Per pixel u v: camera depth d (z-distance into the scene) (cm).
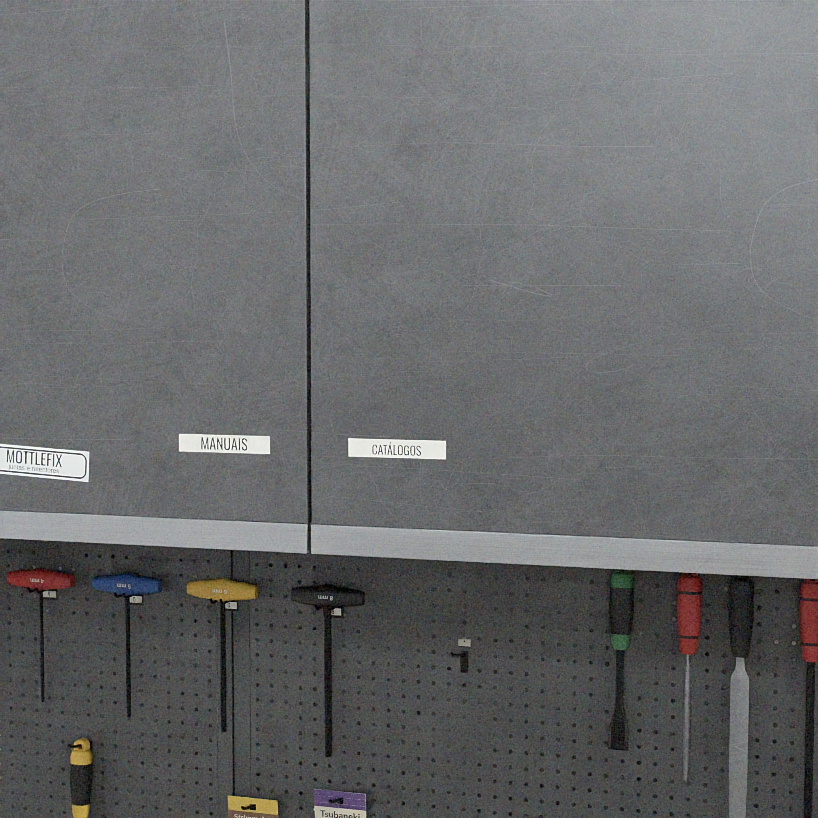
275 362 142.8
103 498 149.1
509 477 136.9
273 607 185.2
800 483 129.5
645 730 172.8
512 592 178.7
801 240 128.1
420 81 136.8
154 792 191.7
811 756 164.1
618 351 133.3
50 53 147.4
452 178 136.6
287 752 186.0
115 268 147.0
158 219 145.3
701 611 167.5
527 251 135.0
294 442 142.8
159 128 144.6
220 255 143.7
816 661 163.7
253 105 141.6
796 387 129.0
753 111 128.5
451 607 178.5
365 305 139.8
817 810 167.8
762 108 128.3
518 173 134.8
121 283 146.9
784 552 130.2
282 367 142.6
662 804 172.8
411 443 139.4
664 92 130.6
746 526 131.1
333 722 183.9
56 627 194.2
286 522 143.6
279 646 185.3
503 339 136.2
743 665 166.2
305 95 140.1
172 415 146.3
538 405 135.7
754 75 128.3
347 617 182.5
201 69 142.9
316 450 142.2
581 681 174.6
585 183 133.1
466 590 177.9
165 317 145.8
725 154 129.4
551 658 175.4
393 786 182.2
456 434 138.1
